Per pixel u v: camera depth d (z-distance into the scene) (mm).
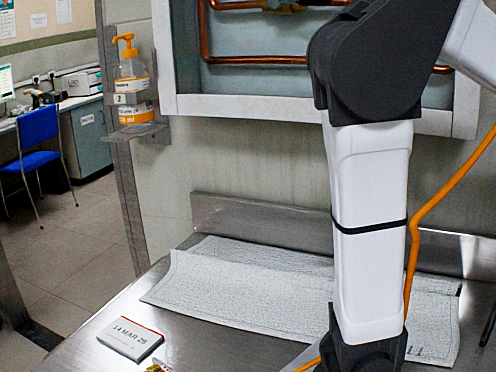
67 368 517
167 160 866
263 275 681
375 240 304
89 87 3535
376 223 298
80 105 3295
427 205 297
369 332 332
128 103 736
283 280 669
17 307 1783
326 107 304
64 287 2122
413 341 532
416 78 234
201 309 640
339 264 328
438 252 663
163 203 920
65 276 2223
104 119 3607
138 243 1010
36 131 2664
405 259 697
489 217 615
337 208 307
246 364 531
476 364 473
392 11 217
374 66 231
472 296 611
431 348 514
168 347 566
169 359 543
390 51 227
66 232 2729
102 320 621
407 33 222
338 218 310
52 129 2816
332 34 253
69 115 3238
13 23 3037
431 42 224
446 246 653
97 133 3555
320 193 742
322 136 698
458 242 640
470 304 594
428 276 674
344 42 225
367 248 307
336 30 252
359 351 341
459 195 627
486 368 462
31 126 2604
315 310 620
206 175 837
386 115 243
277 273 673
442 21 219
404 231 305
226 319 616
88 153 3492
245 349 559
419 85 236
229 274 703
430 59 229
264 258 767
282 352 549
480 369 463
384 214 296
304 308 626
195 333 594
